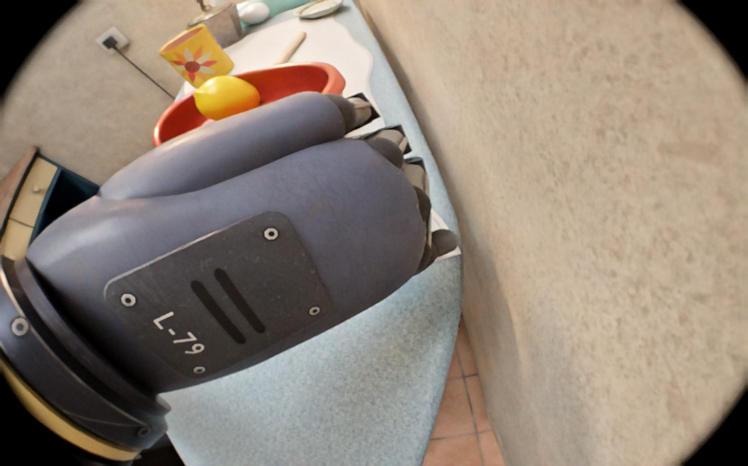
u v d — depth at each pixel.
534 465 0.199
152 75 0.693
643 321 0.058
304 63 0.269
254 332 0.059
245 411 0.186
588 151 0.066
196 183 0.054
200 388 0.200
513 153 0.122
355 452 0.160
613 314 0.073
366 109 0.100
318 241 0.065
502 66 0.094
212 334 0.052
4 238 0.591
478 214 0.247
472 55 0.116
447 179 0.369
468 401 0.863
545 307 0.136
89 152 0.900
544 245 0.120
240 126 0.058
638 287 0.059
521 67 0.081
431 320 0.191
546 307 0.135
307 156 0.066
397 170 0.080
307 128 0.066
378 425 0.167
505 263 0.201
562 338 0.119
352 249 0.071
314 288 0.066
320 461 0.160
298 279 0.062
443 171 0.381
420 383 0.174
